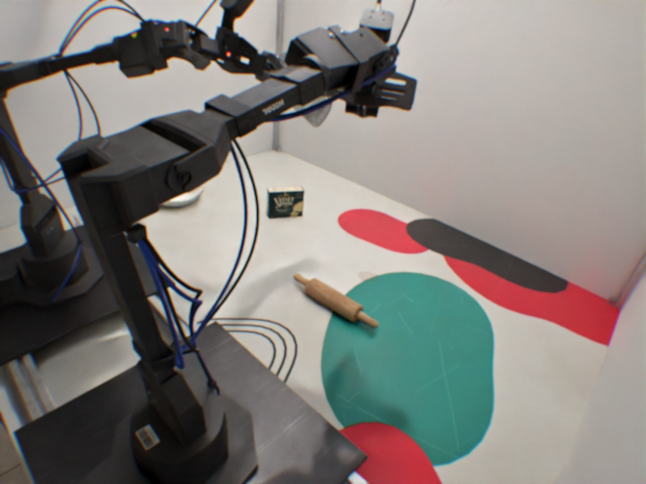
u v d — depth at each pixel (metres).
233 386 0.653
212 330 0.755
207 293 0.911
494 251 1.164
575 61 0.870
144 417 0.503
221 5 0.642
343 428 0.654
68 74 0.649
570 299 0.995
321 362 0.770
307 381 0.730
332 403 0.694
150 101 1.239
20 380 0.619
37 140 1.040
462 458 0.619
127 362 0.727
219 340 0.735
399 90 0.591
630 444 0.359
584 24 0.827
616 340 0.795
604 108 0.863
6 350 0.660
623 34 0.781
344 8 1.252
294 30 1.429
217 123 0.338
